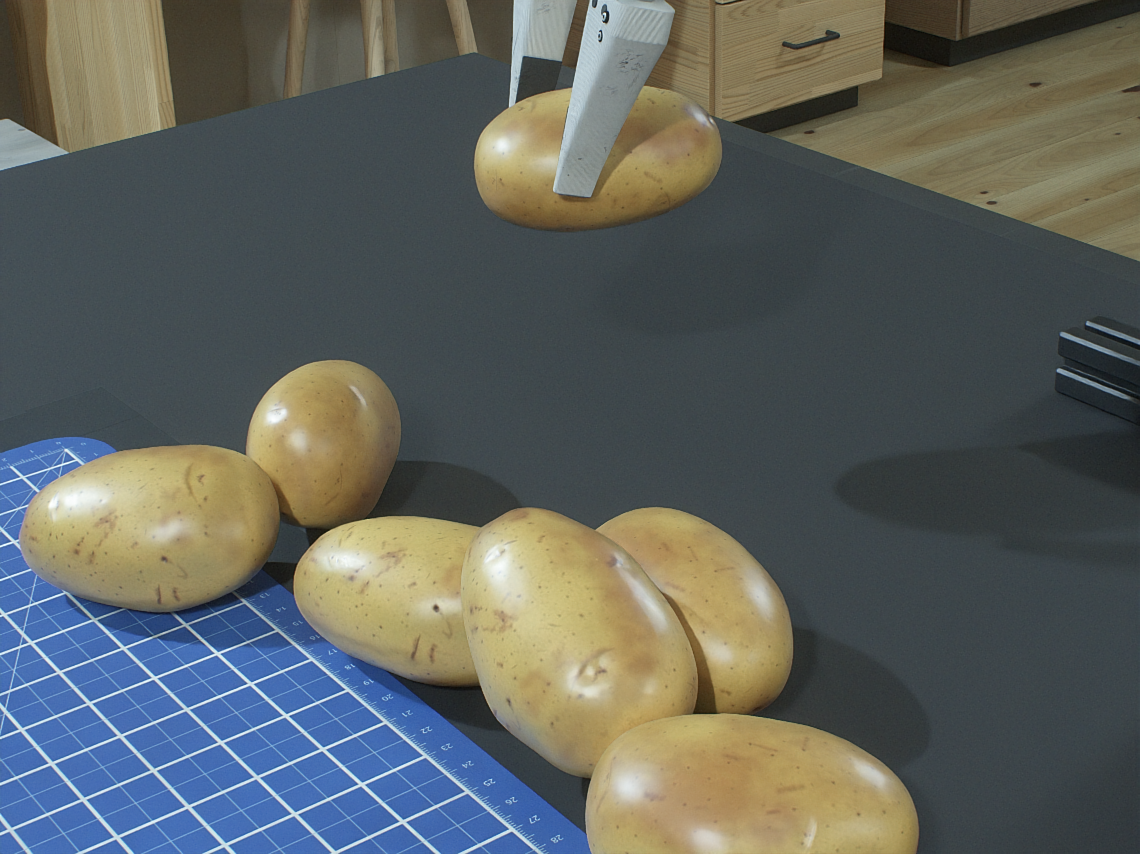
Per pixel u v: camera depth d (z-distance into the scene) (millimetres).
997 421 910
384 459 824
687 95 3431
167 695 730
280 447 791
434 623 703
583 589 653
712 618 684
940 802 667
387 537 723
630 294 1049
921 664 739
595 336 1003
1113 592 779
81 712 722
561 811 668
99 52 2828
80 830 662
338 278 1078
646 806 597
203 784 682
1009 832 652
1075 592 780
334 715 716
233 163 1245
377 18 3008
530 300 1045
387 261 1097
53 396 959
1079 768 681
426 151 1255
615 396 943
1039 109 3619
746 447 894
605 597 652
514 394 947
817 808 591
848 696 722
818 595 783
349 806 670
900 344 985
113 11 2752
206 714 719
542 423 920
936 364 964
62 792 681
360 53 3464
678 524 722
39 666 749
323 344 1003
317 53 3411
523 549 665
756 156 1231
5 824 666
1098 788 672
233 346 1004
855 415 919
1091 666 735
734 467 878
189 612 780
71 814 670
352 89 1372
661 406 932
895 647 750
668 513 731
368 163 1239
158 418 935
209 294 1063
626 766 609
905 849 598
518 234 1127
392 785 679
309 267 1093
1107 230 3098
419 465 887
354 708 720
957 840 650
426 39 3537
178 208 1178
